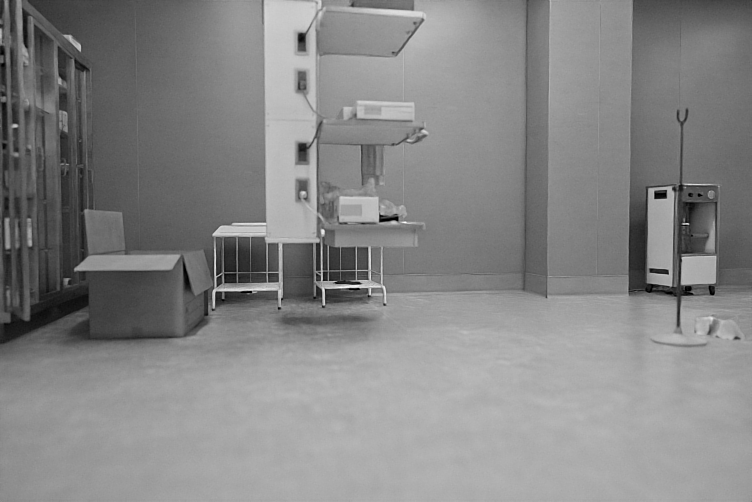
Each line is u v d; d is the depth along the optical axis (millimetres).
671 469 1361
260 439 1558
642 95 5124
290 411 1793
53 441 1546
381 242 3069
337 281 4495
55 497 1226
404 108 2993
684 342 2759
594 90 4601
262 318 3610
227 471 1355
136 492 1248
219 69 4469
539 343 2824
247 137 4527
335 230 3023
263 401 1896
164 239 4446
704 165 5263
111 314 2954
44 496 1231
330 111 4635
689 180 5242
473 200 4881
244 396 1953
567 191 4595
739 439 1551
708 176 5275
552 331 3145
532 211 4833
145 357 2539
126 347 2750
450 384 2095
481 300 4463
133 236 4405
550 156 4557
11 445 1519
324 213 4659
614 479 1308
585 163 4613
